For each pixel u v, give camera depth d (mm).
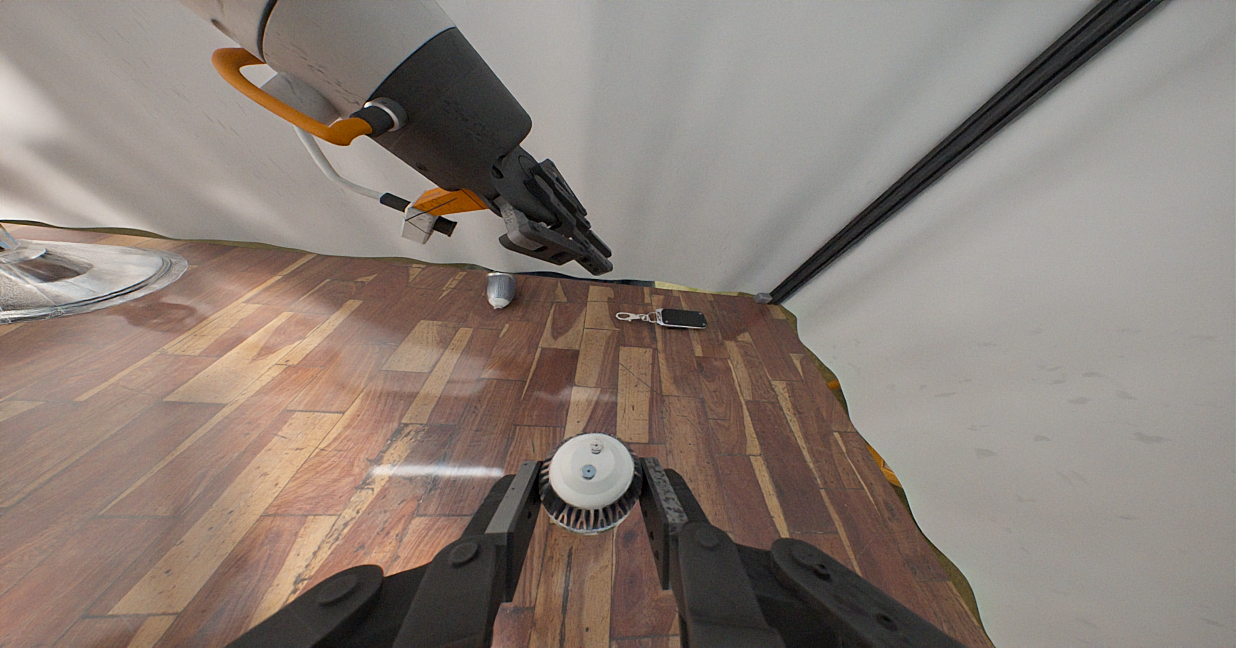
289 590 159
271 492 189
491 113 123
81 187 294
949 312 243
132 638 140
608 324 356
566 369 296
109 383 223
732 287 443
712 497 226
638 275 428
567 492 69
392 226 342
